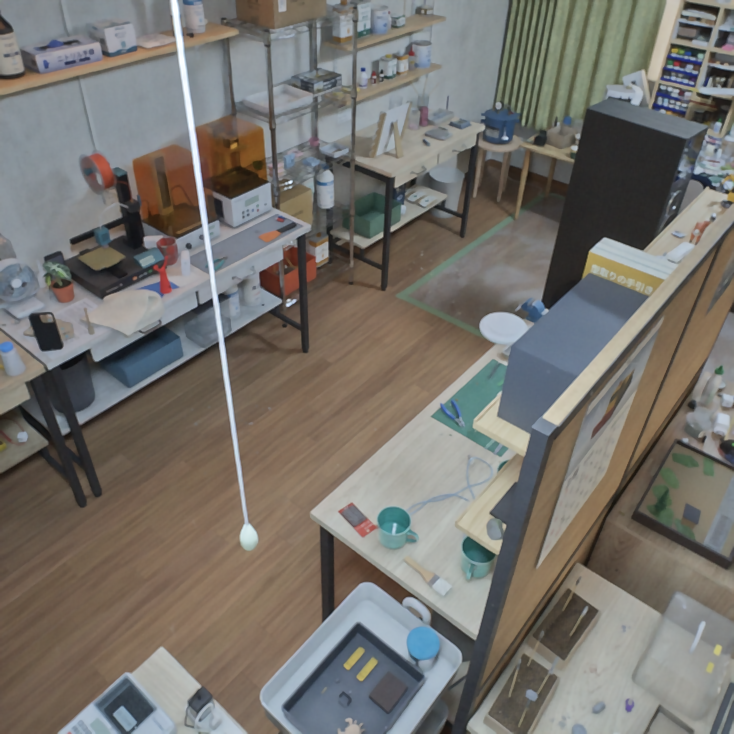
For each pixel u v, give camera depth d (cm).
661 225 293.2
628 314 120.7
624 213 299.3
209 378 332.1
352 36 311.9
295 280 361.3
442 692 150.3
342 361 344.7
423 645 152.8
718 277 155.6
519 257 428.1
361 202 408.7
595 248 130.5
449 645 155.4
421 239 442.4
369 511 184.8
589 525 166.4
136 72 265.4
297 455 294.8
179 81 282.3
